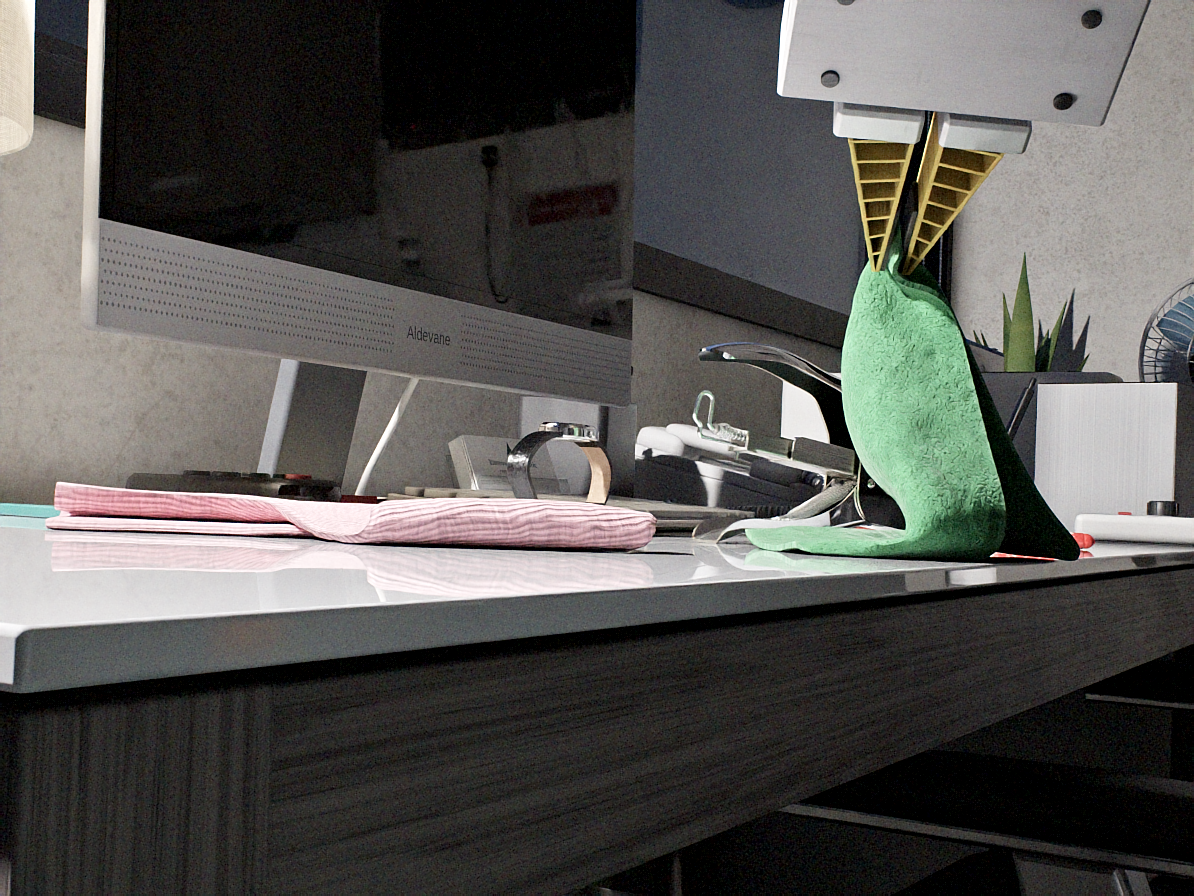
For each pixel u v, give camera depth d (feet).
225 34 2.678
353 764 0.793
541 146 3.589
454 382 3.297
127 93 2.480
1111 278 7.823
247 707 0.709
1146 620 2.739
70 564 0.983
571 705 0.985
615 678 1.035
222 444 3.443
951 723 1.714
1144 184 7.764
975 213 8.190
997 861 3.382
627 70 3.962
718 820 1.183
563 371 3.669
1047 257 7.989
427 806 0.851
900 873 4.875
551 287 3.621
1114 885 2.101
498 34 3.435
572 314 3.708
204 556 1.158
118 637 0.615
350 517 1.680
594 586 0.980
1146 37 7.793
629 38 3.974
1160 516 3.993
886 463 1.808
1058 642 2.154
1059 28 1.554
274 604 0.727
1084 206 7.907
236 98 2.700
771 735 1.270
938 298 1.879
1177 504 3.707
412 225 3.146
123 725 0.644
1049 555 2.007
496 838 0.912
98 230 2.432
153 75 2.530
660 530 2.829
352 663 0.839
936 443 1.810
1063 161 7.972
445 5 3.257
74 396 3.076
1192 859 2.048
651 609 1.015
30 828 0.603
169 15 2.562
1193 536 3.613
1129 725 4.550
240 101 2.709
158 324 2.536
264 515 1.691
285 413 3.228
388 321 3.076
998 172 8.139
